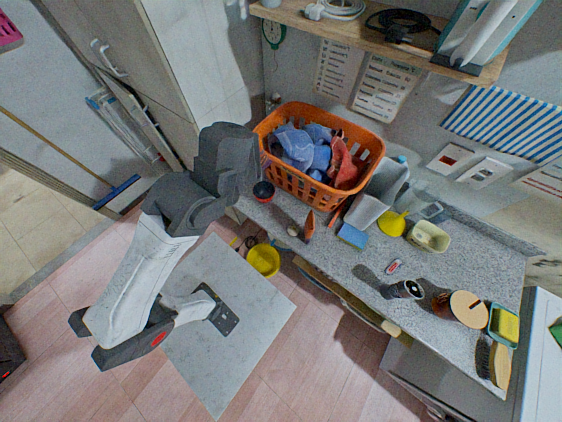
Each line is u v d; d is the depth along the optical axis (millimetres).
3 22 793
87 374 1292
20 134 1063
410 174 818
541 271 772
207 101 739
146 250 236
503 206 686
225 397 569
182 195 230
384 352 1328
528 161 558
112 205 1701
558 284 768
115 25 564
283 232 815
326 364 1301
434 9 463
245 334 641
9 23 843
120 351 252
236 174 273
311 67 746
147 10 467
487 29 286
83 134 1280
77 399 1234
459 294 602
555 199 577
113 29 588
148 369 1300
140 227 242
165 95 701
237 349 622
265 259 1630
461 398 738
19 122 987
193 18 554
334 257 764
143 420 1185
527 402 585
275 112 812
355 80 678
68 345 1368
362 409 1196
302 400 1219
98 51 789
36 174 1204
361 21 458
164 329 324
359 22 456
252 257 1606
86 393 1247
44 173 1229
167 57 554
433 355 960
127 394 1243
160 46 532
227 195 294
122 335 256
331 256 766
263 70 891
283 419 1180
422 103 613
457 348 623
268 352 1335
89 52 863
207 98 732
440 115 607
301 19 467
